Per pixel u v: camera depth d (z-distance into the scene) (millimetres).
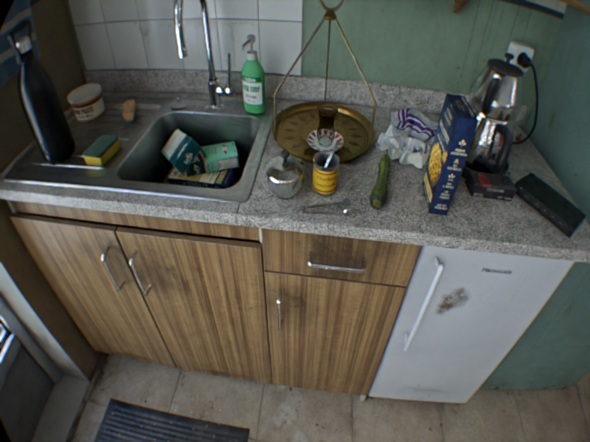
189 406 1241
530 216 720
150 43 1035
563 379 1192
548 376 1173
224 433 1178
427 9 900
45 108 716
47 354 1176
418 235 668
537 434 1165
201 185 960
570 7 785
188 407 1238
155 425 1177
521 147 949
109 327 1121
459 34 928
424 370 1086
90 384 1262
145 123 969
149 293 947
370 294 834
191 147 900
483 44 933
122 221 799
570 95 824
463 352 997
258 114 1009
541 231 685
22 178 755
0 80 681
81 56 1082
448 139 616
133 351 1214
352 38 979
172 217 714
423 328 935
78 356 1194
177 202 710
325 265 733
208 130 1037
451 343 970
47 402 1180
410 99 1053
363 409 1261
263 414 1237
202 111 1014
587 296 872
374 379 1168
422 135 927
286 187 691
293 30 976
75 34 1032
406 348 929
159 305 980
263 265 830
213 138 1052
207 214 697
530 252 662
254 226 703
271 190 720
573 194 811
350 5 922
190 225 780
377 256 747
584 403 1225
